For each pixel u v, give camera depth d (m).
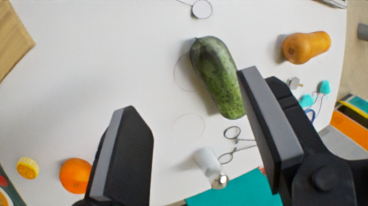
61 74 0.216
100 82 0.240
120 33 0.222
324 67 0.385
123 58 0.237
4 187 0.238
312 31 0.325
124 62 0.240
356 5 1.349
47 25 0.184
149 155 0.072
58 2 0.177
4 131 0.209
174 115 0.301
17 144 0.226
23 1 0.157
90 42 0.214
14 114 0.208
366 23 1.541
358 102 1.697
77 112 0.245
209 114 0.323
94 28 0.208
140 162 0.064
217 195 0.741
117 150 0.053
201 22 0.250
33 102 0.215
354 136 1.311
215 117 0.330
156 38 0.241
